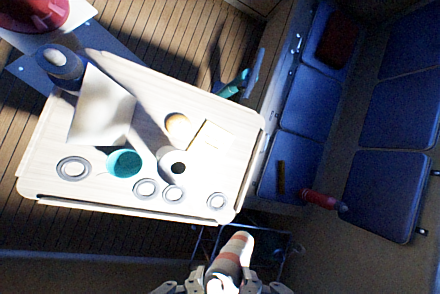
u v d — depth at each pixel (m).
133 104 0.478
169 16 1.164
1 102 0.912
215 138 0.562
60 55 0.245
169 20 1.165
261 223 1.173
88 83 0.294
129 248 1.145
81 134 0.308
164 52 1.163
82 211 1.051
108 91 0.354
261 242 1.014
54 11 0.486
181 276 1.136
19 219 0.957
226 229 0.979
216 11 1.267
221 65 1.297
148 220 1.176
